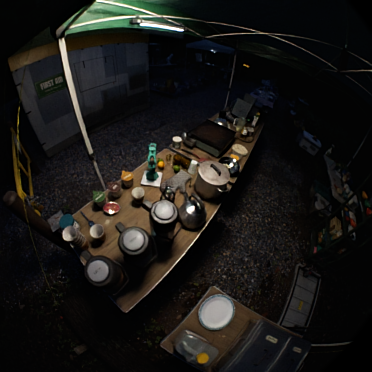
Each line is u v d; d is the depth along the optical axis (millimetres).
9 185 2137
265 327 333
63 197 2000
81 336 670
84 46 1934
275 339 259
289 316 709
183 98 4796
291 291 908
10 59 1154
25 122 4268
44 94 1938
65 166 2476
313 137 2634
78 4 232
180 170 1301
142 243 577
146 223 983
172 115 3761
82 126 883
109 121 3365
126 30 2407
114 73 2721
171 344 449
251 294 1057
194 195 857
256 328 348
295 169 2349
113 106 3205
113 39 2212
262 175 2262
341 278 660
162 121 3533
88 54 2090
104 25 614
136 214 1031
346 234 602
